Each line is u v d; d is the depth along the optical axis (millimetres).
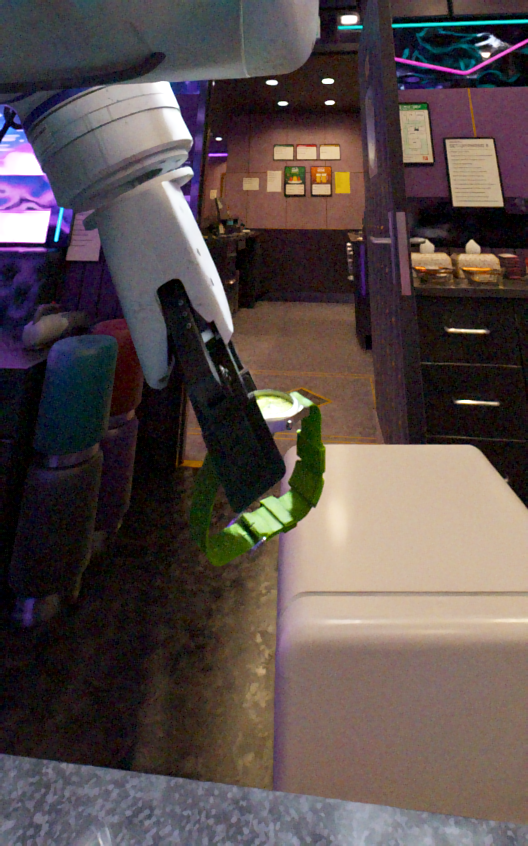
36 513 1379
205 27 143
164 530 1651
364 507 789
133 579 1428
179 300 236
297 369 3386
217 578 1434
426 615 578
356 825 294
